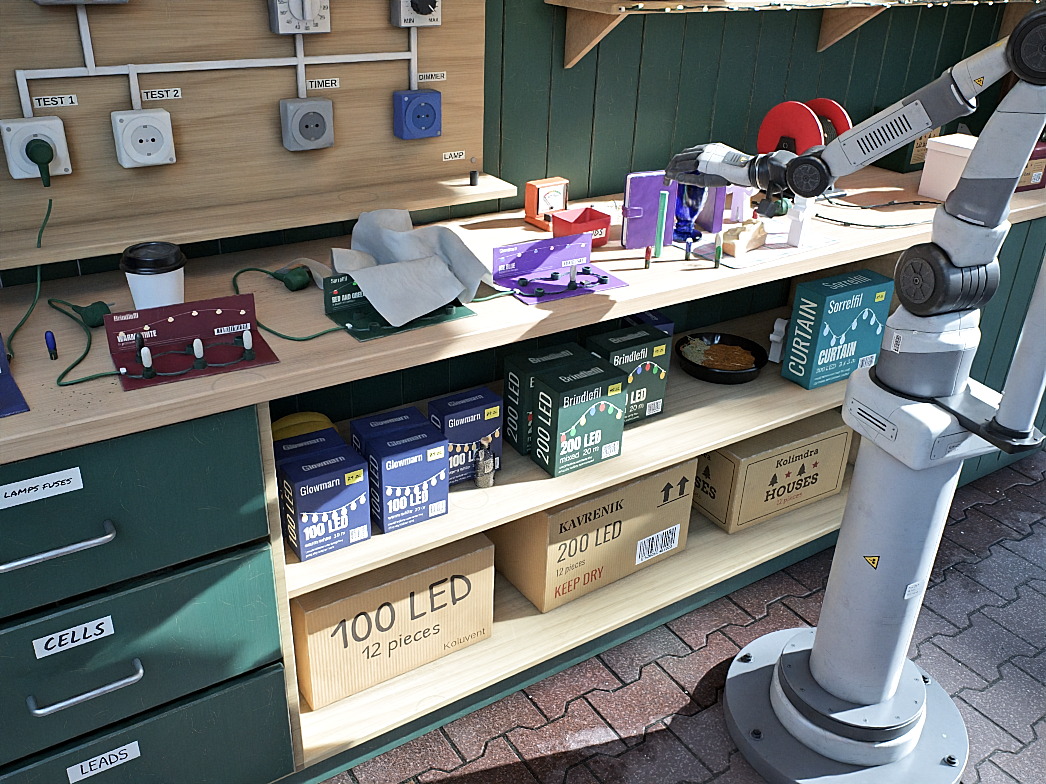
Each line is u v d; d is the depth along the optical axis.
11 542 1.192
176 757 1.480
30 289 1.543
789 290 2.693
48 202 1.499
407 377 2.078
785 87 2.368
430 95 1.746
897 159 2.470
